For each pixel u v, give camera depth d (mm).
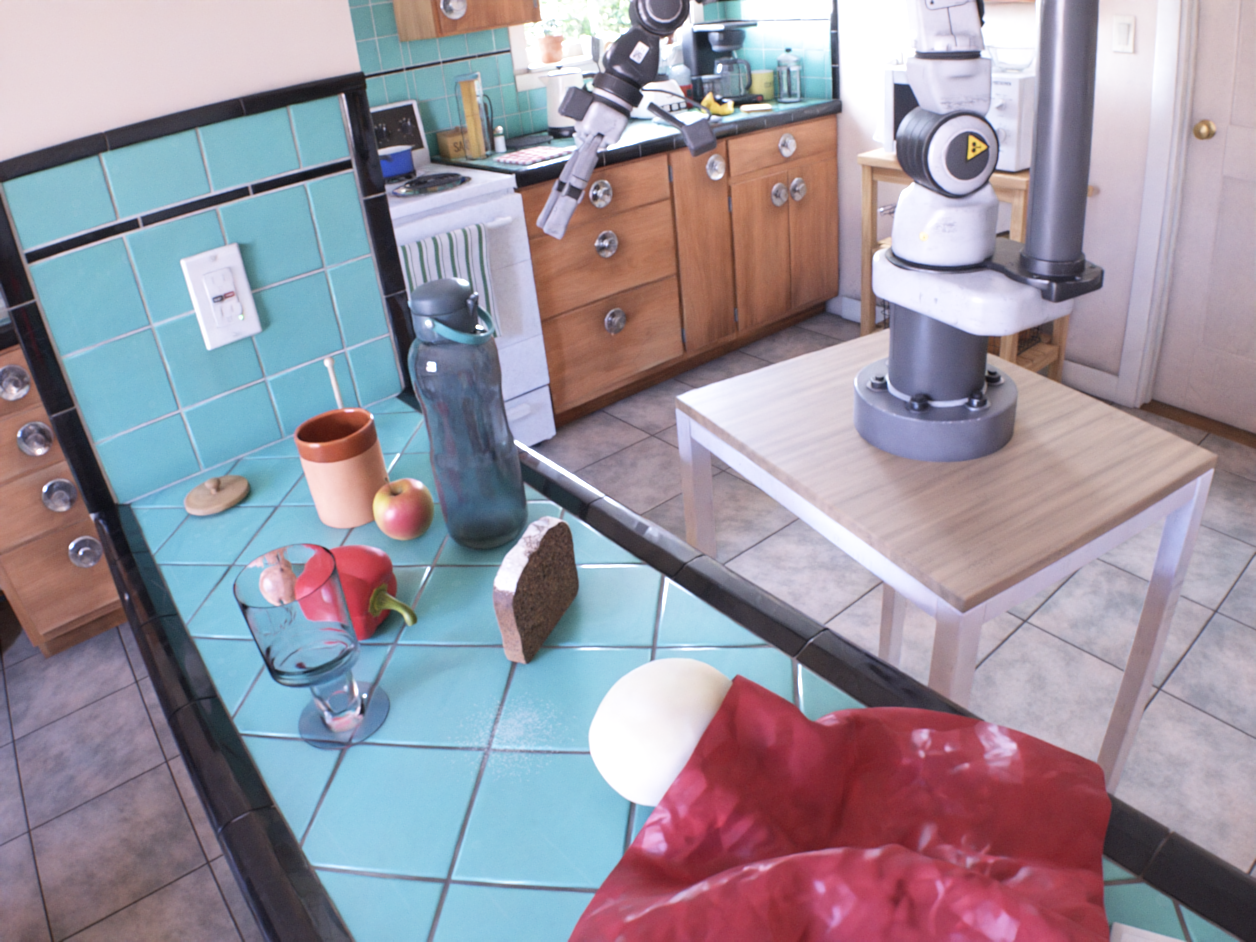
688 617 722
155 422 980
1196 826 1408
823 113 3226
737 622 712
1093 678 1772
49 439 1937
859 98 3201
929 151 734
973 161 733
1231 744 1552
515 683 672
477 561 821
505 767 598
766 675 653
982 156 733
